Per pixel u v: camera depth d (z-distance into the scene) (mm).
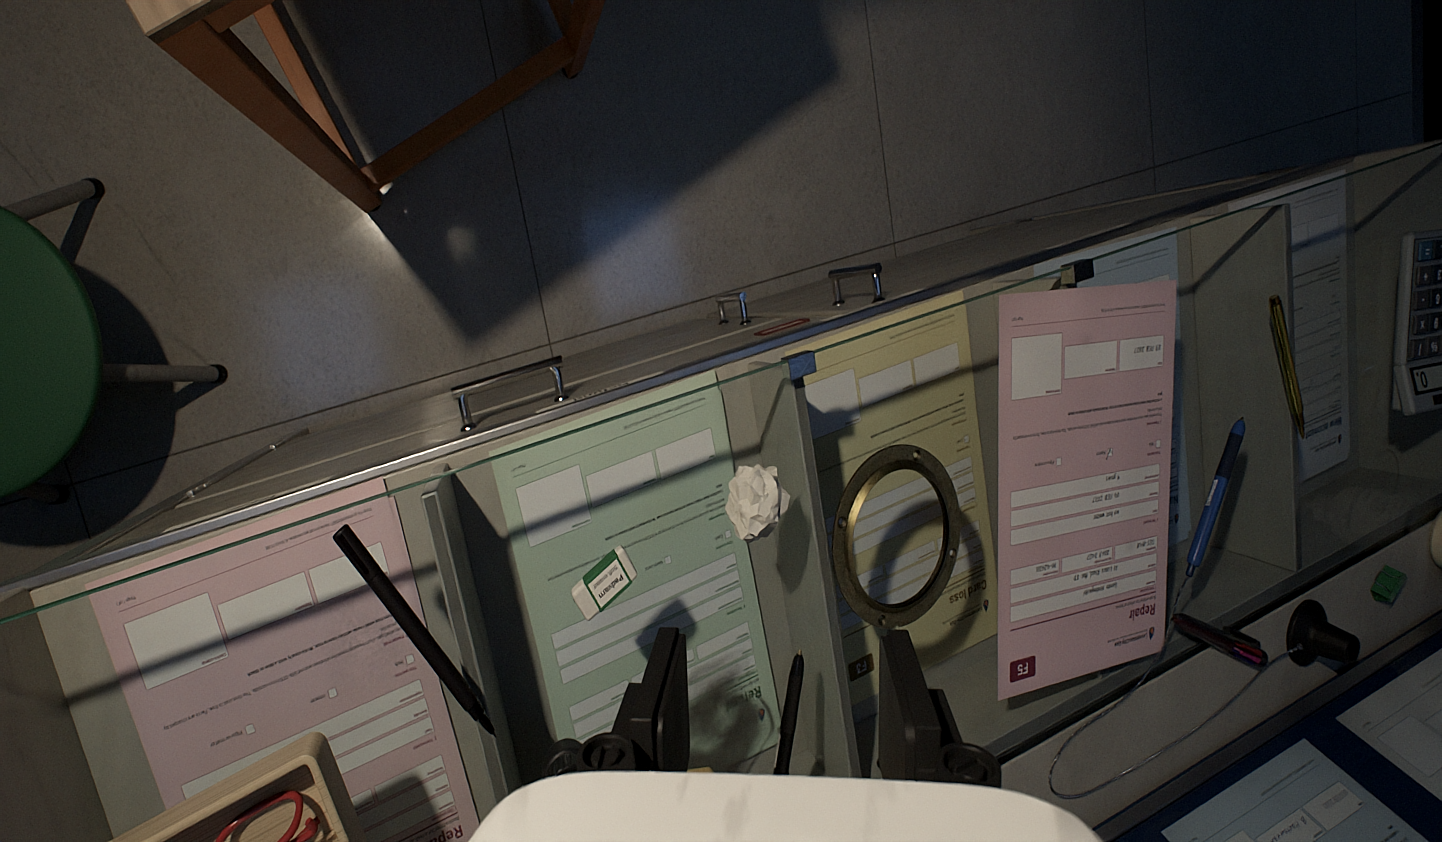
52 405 847
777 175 1410
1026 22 1562
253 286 1140
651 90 1313
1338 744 707
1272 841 642
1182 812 673
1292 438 727
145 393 1107
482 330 1259
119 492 1109
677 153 1340
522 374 661
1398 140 2001
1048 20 1580
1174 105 1723
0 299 822
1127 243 750
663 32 1309
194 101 1090
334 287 1177
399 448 652
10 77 1017
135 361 1099
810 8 1397
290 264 1153
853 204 1470
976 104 1542
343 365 1193
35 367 838
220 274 1123
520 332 1281
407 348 1223
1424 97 2011
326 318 1178
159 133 1080
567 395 676
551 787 107
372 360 1207
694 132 1347
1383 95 1962
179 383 1120
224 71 527
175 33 453
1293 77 1843
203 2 445
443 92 1201
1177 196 1015
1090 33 1621
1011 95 1569
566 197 1283
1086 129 1644
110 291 1080
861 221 1480
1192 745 707
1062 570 627
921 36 1482
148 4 436
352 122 1161
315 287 1168
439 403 988
